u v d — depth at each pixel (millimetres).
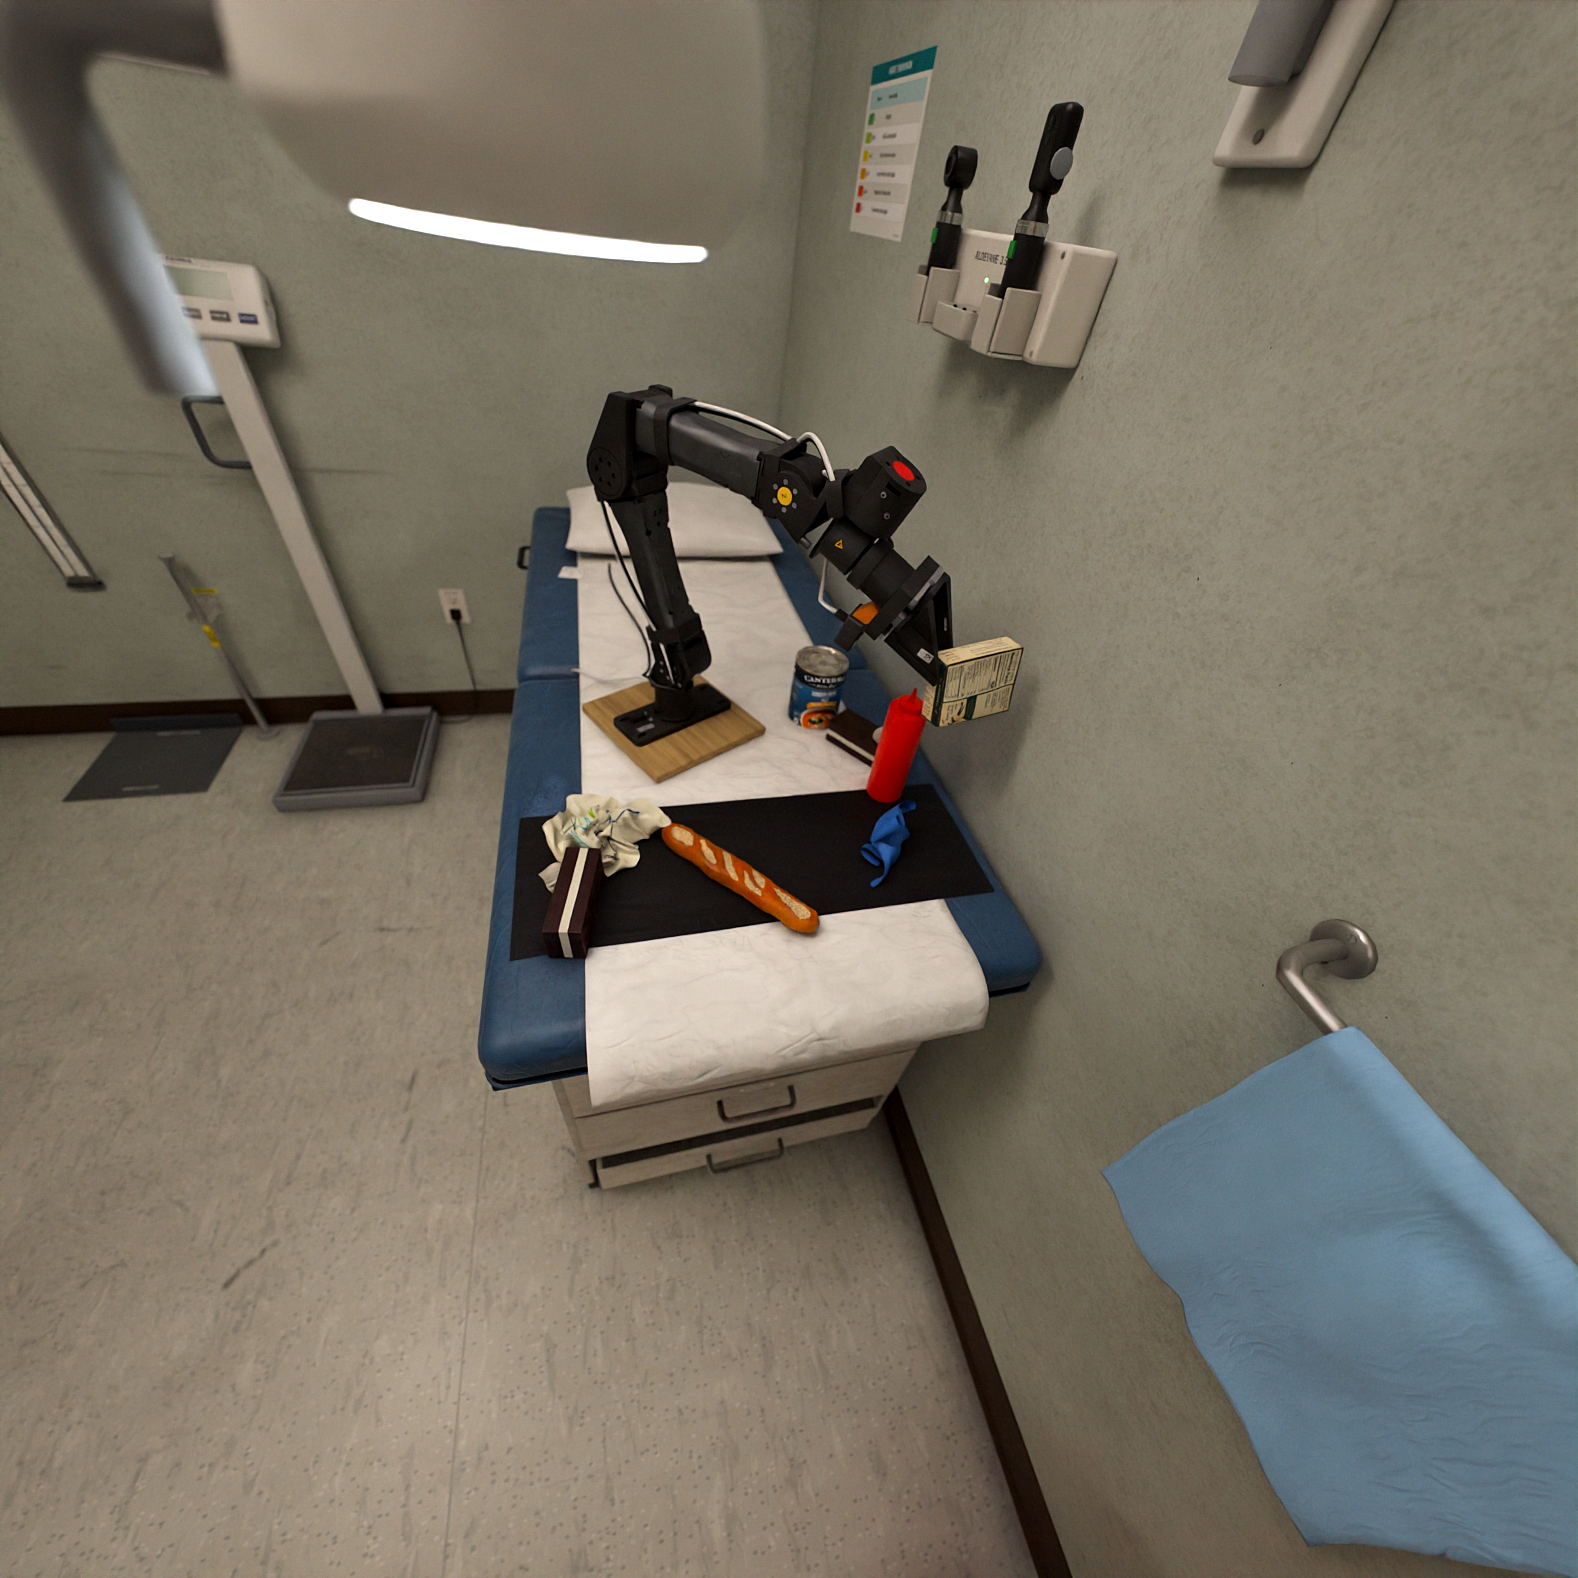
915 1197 1287
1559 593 357
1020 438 796
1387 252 420
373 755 1939
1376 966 460
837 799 935
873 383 1192
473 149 120
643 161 129
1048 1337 894
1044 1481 933
